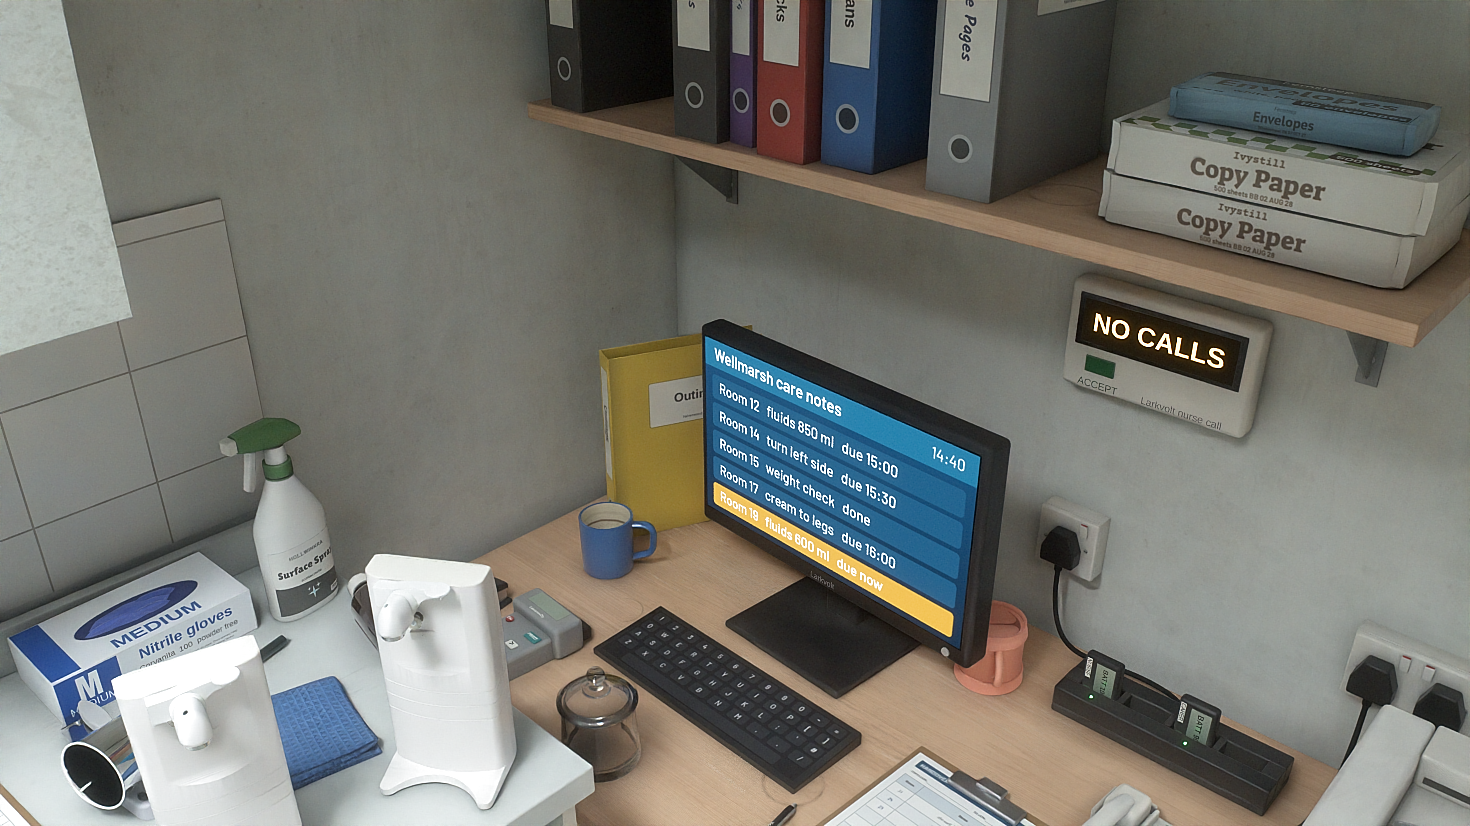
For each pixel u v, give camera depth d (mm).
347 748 1241
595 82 1589
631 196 1900
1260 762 1416
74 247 1007
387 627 1071
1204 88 1107
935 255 1645
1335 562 1387
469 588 1108
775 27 1318
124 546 1455
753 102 1402
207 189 1398
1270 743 1490
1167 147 1092
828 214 1754
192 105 1354
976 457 1364
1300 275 1044
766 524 1700
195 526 1518
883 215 1684
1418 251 1005
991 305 1608
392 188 1582
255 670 1017
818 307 1831
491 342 1788
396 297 1641
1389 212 984
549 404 1914
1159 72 1339
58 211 988
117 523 1439
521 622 1662
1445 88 1142
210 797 1030
